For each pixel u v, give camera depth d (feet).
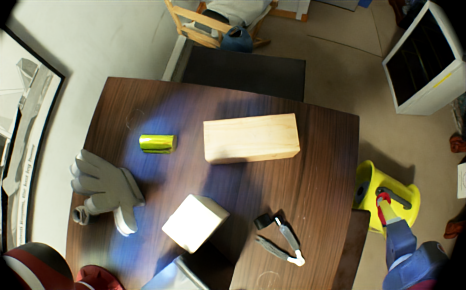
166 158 1.952
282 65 2.668
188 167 1.916
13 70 1.287
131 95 2.151
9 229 1.348
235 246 1.718
